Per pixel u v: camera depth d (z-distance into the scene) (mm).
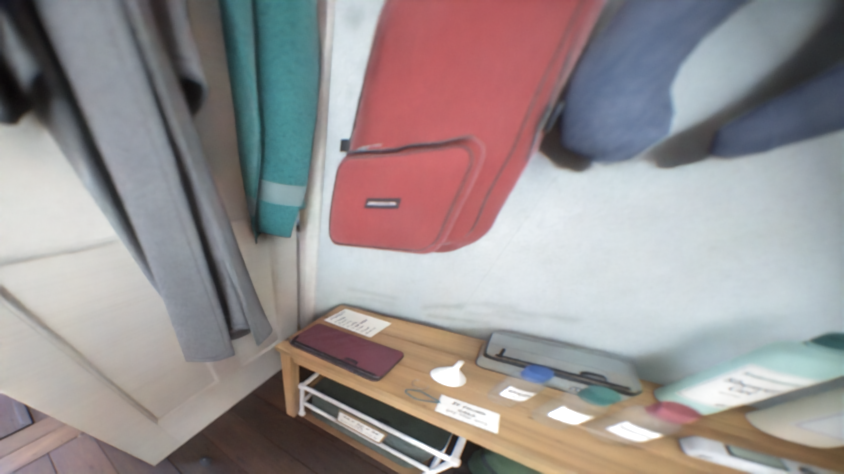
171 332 577
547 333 507
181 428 785
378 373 464
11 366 372
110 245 398
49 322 389
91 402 502
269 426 889
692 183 306
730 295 343
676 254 348
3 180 280
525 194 397
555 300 464
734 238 313
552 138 346
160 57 215
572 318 466
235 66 341
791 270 304
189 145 259
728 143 240
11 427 953
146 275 421
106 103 223
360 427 673
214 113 405
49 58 218
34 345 381
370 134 360
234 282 384
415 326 630
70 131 251
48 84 223
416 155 306
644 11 219
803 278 303
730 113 266
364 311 716
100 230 370
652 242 353
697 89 269
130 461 810
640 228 351
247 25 285
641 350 437
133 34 213
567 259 417
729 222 308
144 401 623
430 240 364
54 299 379
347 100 455
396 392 446
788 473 280
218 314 414
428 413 413
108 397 526
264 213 481
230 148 453
